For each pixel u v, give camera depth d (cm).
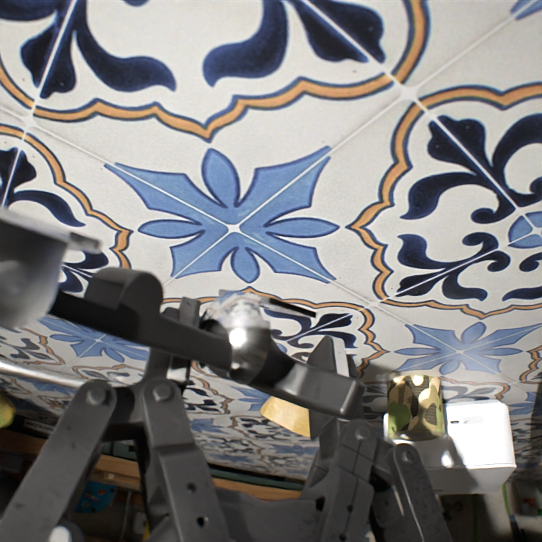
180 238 23.0
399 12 11.8
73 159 18.4
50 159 18.4
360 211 19.9
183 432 11.7
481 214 19.1
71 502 9.9
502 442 38.5
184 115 16.0
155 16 12.6
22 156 18.3
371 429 14.3
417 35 12.3
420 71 13.4
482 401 42.0
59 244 8.6
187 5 12.2
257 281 26.0
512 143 15.4
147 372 13.2
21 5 12.2
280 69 14.0
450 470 39.8
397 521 13.1
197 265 25.1
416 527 12.3
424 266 23.1
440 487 53.7
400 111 14.9
